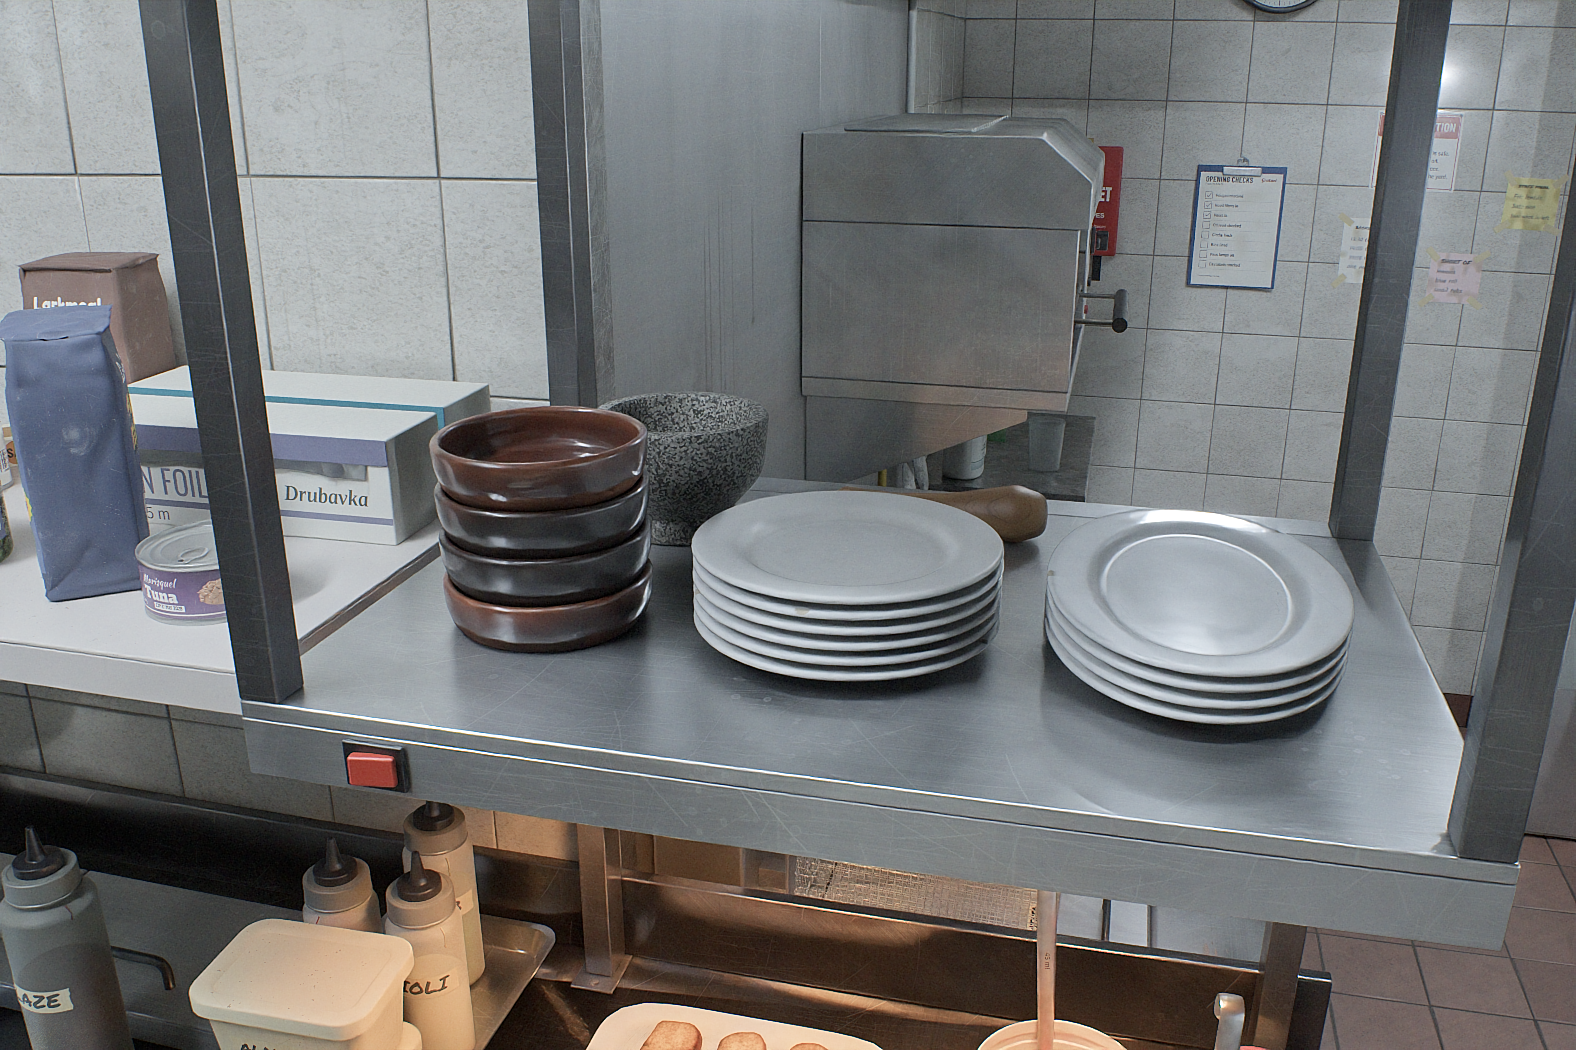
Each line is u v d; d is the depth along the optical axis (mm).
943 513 898
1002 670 820
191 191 674
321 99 1202
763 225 1742
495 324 1234
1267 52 3353
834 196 1913
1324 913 651
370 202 1224
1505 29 3200
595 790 736
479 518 808
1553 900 3015
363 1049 1082
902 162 1873
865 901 1546
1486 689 603
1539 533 565
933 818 688
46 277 1220
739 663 829
